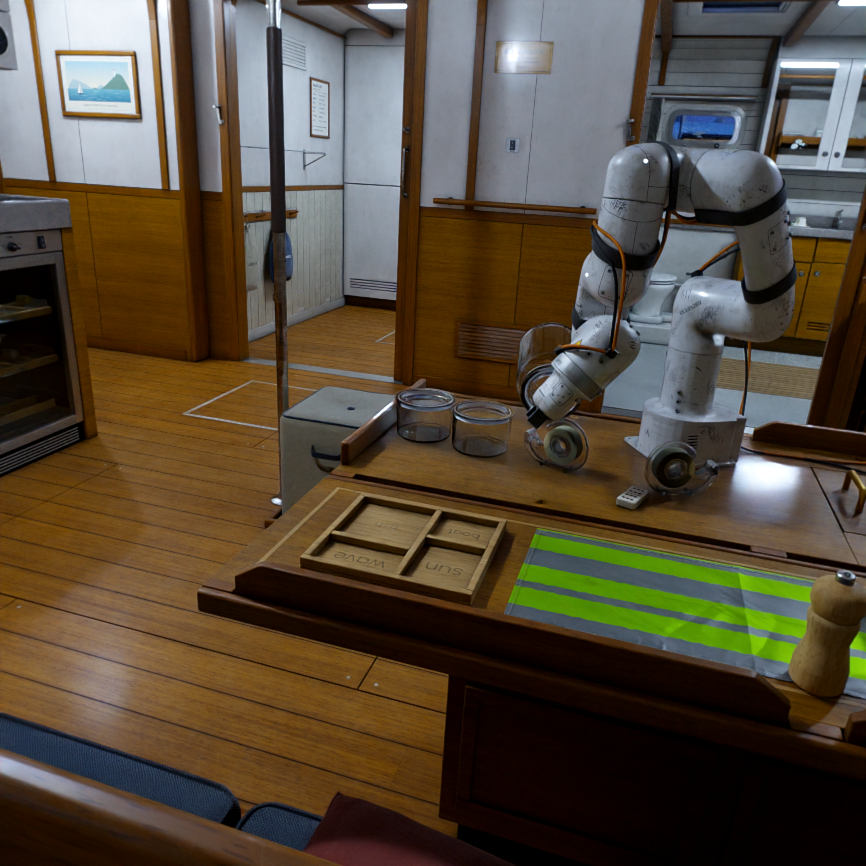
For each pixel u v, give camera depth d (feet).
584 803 3.683
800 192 16.731
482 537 2.747
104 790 0.714
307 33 15.492
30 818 0.704
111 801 0.701
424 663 2.158
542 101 10.576
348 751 4.750
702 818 3.474
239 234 12.981
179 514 7.738
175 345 13.416
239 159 12.626
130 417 10.464
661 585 2.522
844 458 3.811
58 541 7.078
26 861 0.732
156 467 8.857
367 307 19.388
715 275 17.468
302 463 7.256
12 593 6.220
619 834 3.678
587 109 10.428
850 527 3.036
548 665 2.078
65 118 12.580
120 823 0.681
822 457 3.808
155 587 6.419
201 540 7.242
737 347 17.013
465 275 11.769
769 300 3.019
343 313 18.451
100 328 13.822
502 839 4.068
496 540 2.666
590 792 3.649
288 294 16.413
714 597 2.467
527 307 11.627
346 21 16.229
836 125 15.341
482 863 2.144
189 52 11.877
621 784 3.574
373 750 4.769
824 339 16.209
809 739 1.865
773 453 3.787
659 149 2.858
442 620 2.141
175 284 12.987
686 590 2.500
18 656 5.460
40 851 0.718
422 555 2.599
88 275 13.508
